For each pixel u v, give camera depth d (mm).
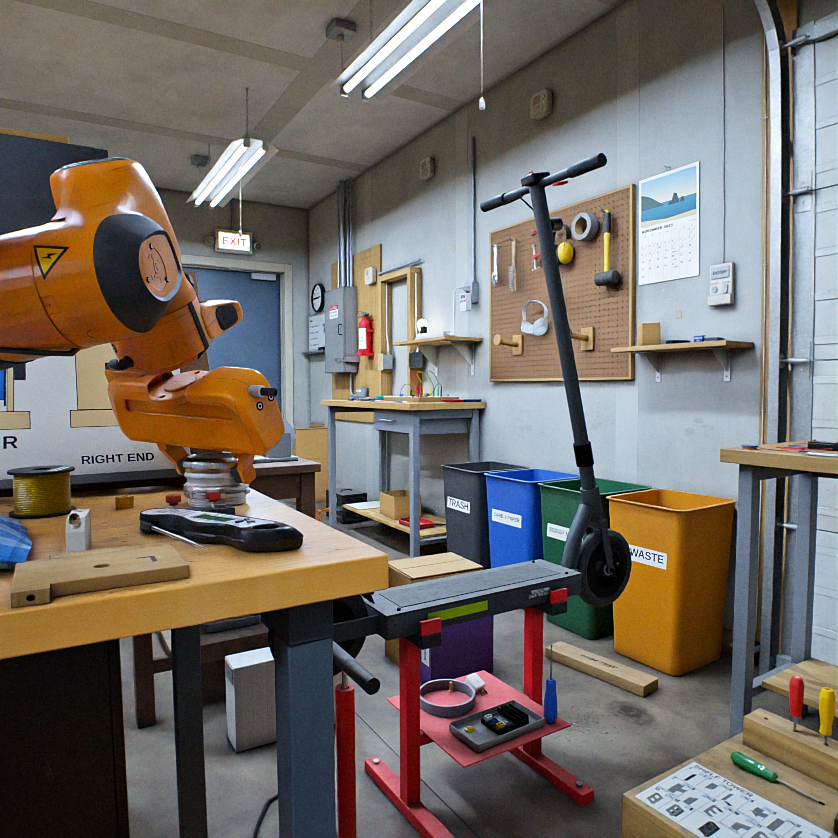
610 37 2648
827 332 1884
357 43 2910
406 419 3341
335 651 1109
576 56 2822
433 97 3475
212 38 2847
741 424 2203
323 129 3909
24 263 428
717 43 2225
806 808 1215
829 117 1852
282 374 5668
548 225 1541
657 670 2133
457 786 1513
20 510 587
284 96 3448
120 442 751
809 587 1782
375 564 456
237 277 5461
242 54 2995
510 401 3304
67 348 468
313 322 5617
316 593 433
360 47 2947
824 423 1897
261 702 1679
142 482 738
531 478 3070
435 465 3954
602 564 1693
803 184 1922
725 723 1781
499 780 1535
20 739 903
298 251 5660
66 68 3083
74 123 3745
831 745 1315
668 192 2427
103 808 966
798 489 1796
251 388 571
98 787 961
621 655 2260
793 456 1470
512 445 3300
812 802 1232
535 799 1460
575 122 2843
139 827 1356
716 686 2008
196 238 5193
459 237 3660
